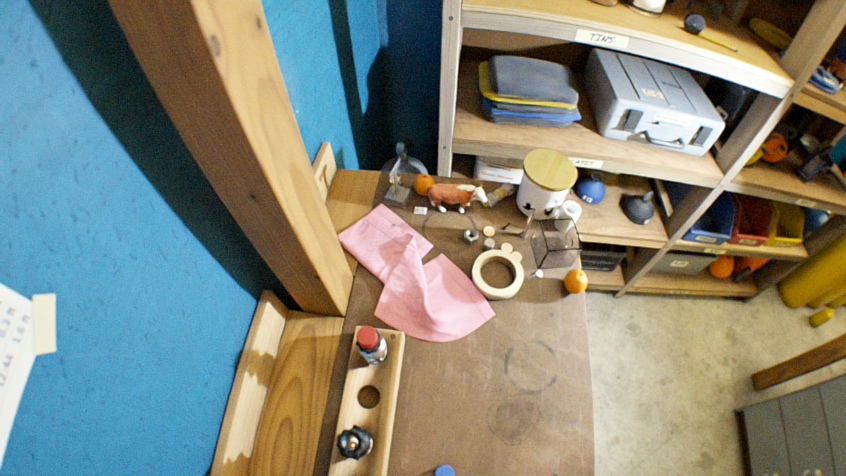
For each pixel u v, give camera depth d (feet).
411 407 1.845
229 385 1.575
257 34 0.879
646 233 3.973
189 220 1.258
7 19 0.392
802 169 2.947
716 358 4.655
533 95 2.951
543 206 2.463
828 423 2.383
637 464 3.845
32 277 0.573
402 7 3.629
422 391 1.900
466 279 2.303
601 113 3.063
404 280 2.264
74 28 0.589
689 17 2.009
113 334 0.863
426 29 3.845
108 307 0.847
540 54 3.709
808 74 1.815
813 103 1.996
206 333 1.398
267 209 1.250
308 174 1.426
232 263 1.607
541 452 1.696
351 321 2.133
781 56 2.187
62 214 0.667
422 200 2.702
